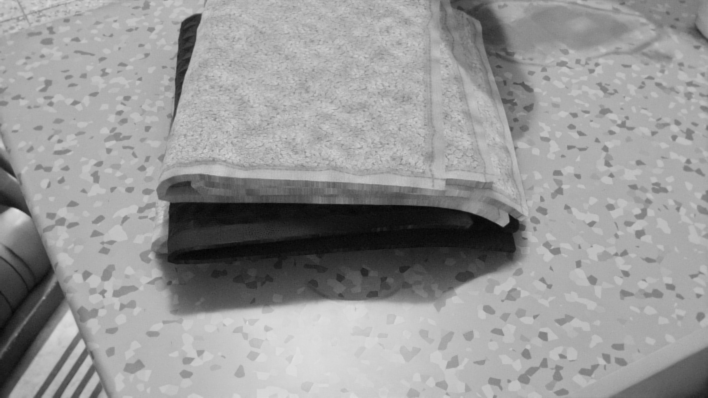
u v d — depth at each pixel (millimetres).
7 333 1000
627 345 327
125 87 440
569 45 475
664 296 345
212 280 347
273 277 349
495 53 468
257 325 331
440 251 361
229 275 349
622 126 424
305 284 347
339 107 364
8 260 1007
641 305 341
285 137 349
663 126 424
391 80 379
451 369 318
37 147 405
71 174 392
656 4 510
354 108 364
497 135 386
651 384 271
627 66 461
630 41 479
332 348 324
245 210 341
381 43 400
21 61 456
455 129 365
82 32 477
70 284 345
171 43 470
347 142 347
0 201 1055
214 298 341
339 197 341
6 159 1066
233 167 336
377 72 383
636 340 328
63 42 470
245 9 419
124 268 351
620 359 322
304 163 338
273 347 324
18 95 435
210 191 338
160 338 326
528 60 463
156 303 338
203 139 346
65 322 1061
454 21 430
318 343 326
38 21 2001
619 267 356
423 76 382
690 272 354
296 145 346
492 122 392
